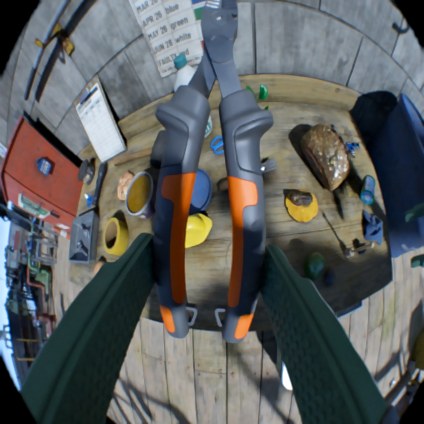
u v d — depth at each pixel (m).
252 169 0.063
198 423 0.801
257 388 0.844
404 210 0.206
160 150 0.421
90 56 0.235
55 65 0.156
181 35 0.293
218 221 0.379
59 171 0.454
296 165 0.374
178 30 0.278
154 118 0.503
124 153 0.546
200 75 0.060
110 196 0.498
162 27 0.259
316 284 0.287
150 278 0.072
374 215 0.266
